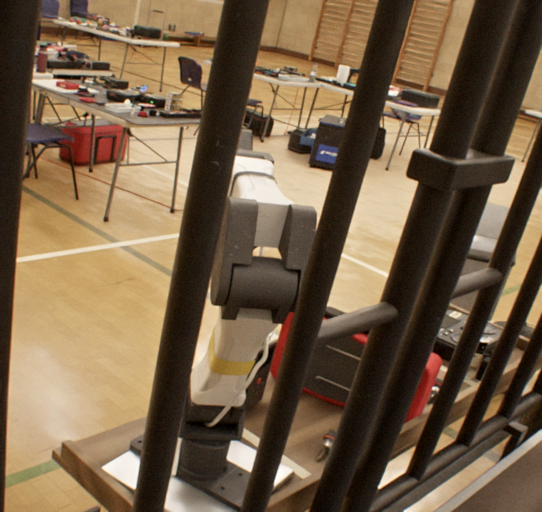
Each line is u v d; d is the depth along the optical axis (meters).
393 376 0.885
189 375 0.551
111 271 3.708
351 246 4.779
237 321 0.758
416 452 1.081
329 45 17.446
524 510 1.251
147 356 2.969
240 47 0.437
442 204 0.713
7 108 0.343
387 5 0.532
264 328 0.771
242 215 0.716
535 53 0.707
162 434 0.566
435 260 0.816
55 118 6.832
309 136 7.066
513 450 1.438
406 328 0.783
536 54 0.709
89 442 0.990
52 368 2.748
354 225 5.240
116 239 4.140
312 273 0.630
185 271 0.504
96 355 2.901
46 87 4.540
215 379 0.847
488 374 1.148
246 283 0.718
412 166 0.707
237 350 0.800
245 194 0.759
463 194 0.775
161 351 0.539
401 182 6.840
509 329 1.109
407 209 5.939
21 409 2.463
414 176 0.707
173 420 0.562
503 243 0.925
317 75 14.901
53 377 2.691
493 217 3.219
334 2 17.105
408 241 0.734
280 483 0.969
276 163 6.647
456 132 0.680
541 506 1.270
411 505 2.355
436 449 2.698
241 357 0.811
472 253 3.168
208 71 12.314
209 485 0.918
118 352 2.956
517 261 5.138
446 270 0.810
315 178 6.370
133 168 5.630
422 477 1.102
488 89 0.670
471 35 0.647
